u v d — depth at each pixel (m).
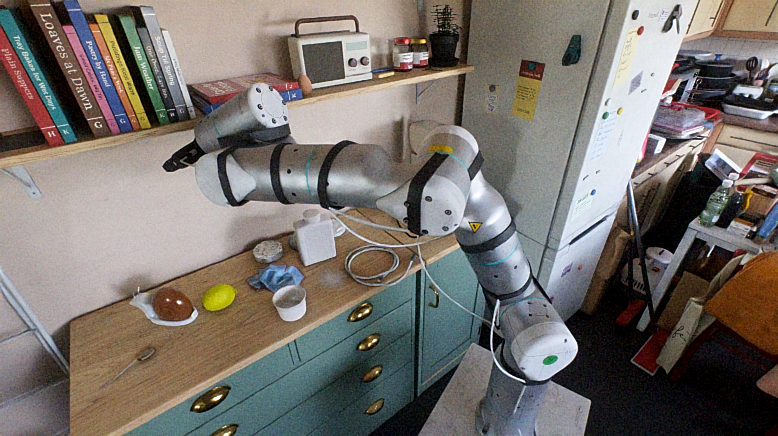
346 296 1.108
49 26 0.654
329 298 1.103
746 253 1.383
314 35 1.073
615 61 1.111
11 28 0.627
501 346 0.783
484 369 1.064
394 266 1.222
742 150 2.428
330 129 1.334
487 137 1.596
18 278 0.948
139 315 1.064
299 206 1.393
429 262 1.259
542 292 0.765
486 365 1.075
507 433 0.850
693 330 1.550
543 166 1.423
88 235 1.004
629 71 1.201
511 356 0.720
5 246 0.904
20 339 1.010
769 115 2.377
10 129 0.823
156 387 0.867
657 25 1.184
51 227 0.945
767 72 2.502
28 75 0.668
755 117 2.370
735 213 1.582
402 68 1.262
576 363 1.894
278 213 1.349
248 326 1.018
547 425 0.925
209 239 1.226
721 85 2.538
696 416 1.649
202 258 1.239
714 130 2.505
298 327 1.011
